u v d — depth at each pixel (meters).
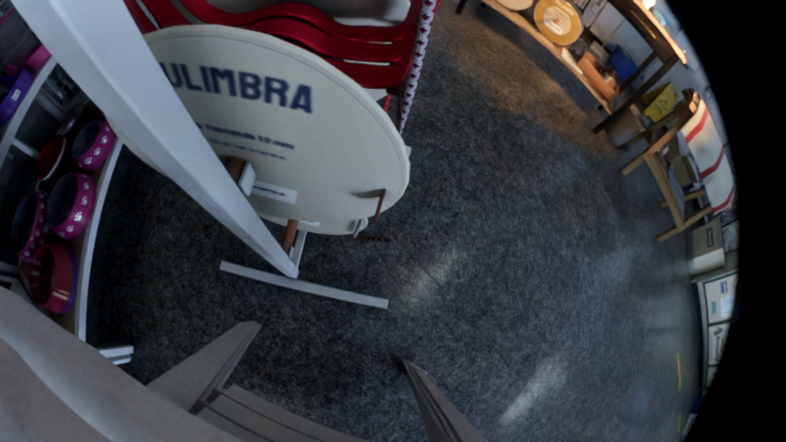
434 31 1.075
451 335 0.712
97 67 0.055
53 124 0.936
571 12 0.636
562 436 0.584
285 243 0.535
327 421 0.646
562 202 0.835
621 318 0.702
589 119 0.995
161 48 0.101
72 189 0.521
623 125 0.821
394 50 0.206
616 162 0.928
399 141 0.155
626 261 0.774
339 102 0.132
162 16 0.168
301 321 0.721
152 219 0.788
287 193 0.277
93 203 0.523
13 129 0.222
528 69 1.052
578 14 0.672
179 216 0.792
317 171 0.216
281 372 0.683
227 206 0.202
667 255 0.786
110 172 0.567
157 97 0.092
